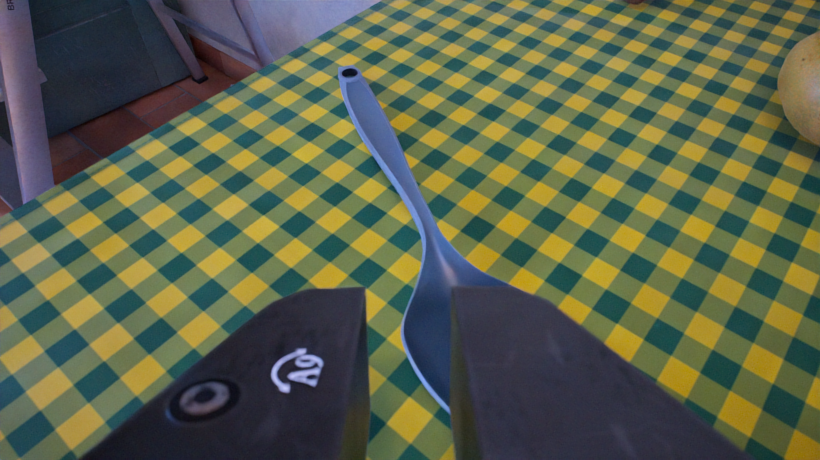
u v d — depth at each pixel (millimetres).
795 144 218
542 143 221
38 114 941
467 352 75
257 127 230
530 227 192
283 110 237
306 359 74
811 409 148
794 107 206
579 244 186
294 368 73
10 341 165
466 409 72
